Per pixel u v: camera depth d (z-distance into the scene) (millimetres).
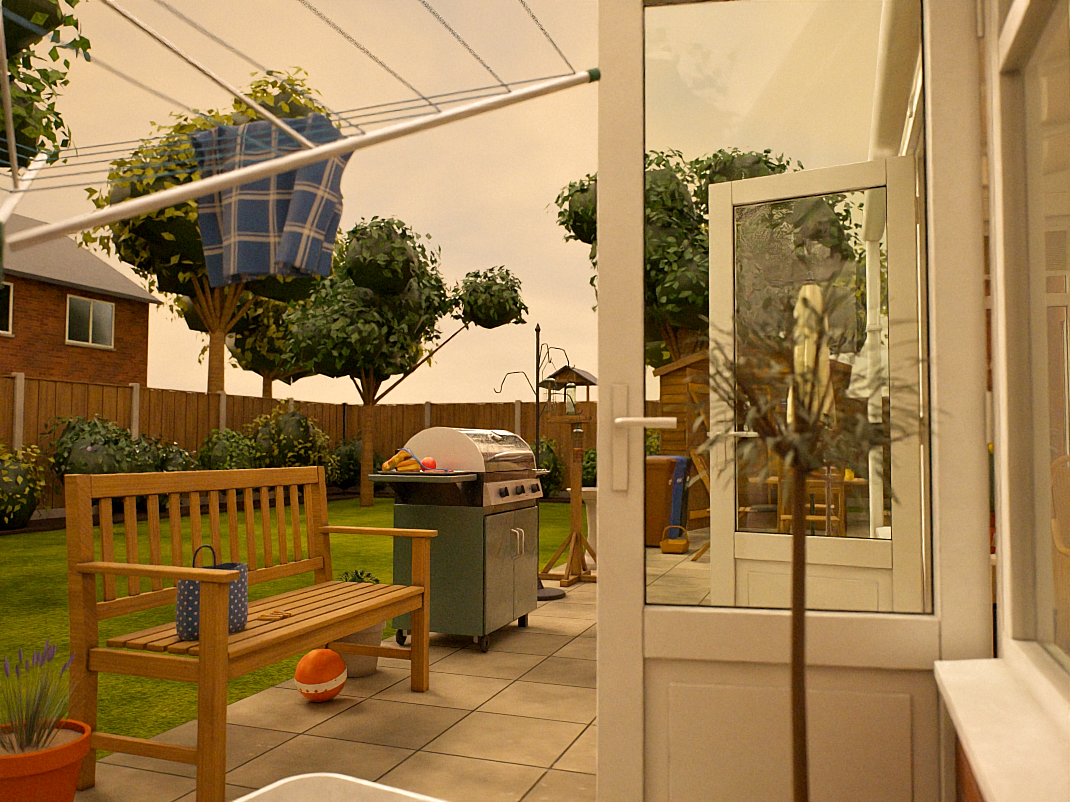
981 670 1523
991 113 1636
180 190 1301
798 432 1160
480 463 4133
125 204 1270
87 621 2491
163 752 2380
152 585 2762
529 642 4361
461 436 4173
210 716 2317
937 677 1569
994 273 1624
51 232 1226
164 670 2389
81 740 2190
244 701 3333
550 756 2760
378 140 1437
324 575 3645
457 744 2867
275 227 1825
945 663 1598
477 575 4105
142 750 2405
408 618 4218
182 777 2568
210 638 2329
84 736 2208
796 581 1218
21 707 2157
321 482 3691
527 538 4640
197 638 2508
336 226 1776
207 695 2323
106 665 2460
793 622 1220
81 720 2468
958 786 1575
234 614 2612
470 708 3261
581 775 2602
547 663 3941
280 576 3366
